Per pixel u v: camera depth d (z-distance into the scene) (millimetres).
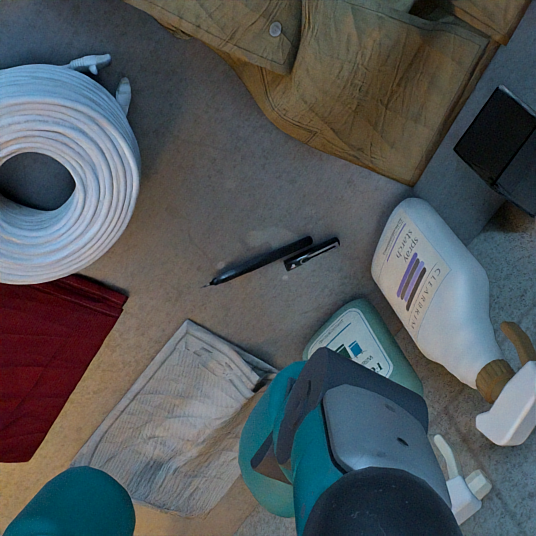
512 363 767
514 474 720
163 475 858
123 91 613
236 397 815
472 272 691
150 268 724
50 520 169
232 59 638
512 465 725
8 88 541
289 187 734
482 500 735
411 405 142
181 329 771
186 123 661
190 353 791
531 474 707
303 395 143
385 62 634
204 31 561
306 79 611
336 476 114
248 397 815
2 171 623
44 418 760
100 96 589
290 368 170
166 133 659
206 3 552
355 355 782
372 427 121
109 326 734
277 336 829
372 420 123
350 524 102
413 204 774
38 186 641
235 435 878
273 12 568
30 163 628
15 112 546
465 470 761
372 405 129
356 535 101
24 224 610
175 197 694
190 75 639
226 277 750
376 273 801
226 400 818
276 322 818
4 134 551
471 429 774
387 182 775
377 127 715
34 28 575
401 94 706
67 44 590
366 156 735
